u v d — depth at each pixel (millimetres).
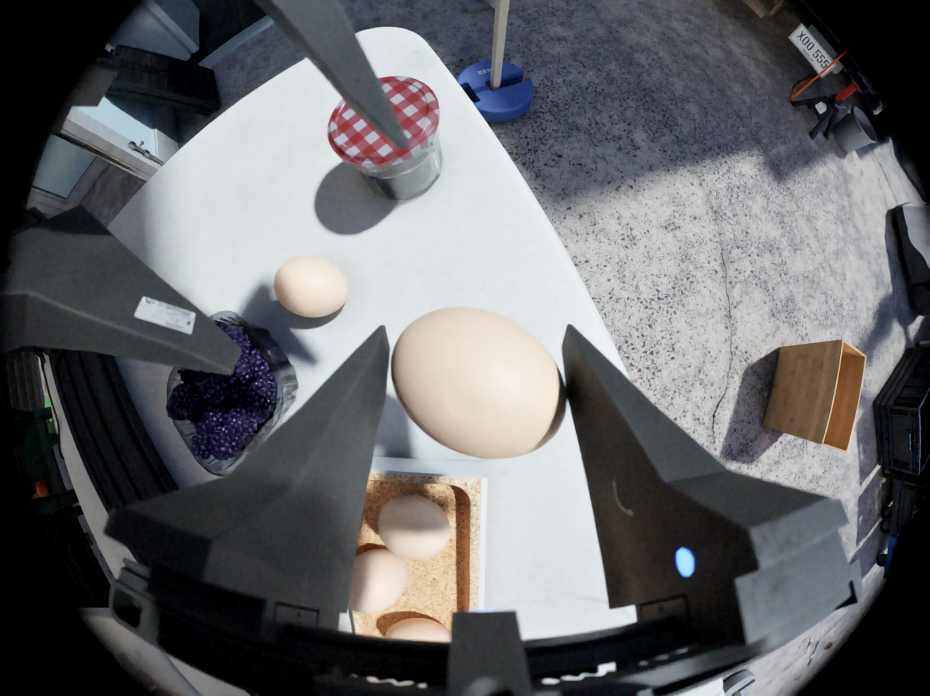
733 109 961
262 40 1074
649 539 57
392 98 176
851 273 913
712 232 955
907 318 875
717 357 943
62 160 818
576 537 231
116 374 247
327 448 65
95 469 213
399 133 56
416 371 88
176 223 256
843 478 885
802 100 882
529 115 995
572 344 94
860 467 878
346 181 248
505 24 664
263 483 52
